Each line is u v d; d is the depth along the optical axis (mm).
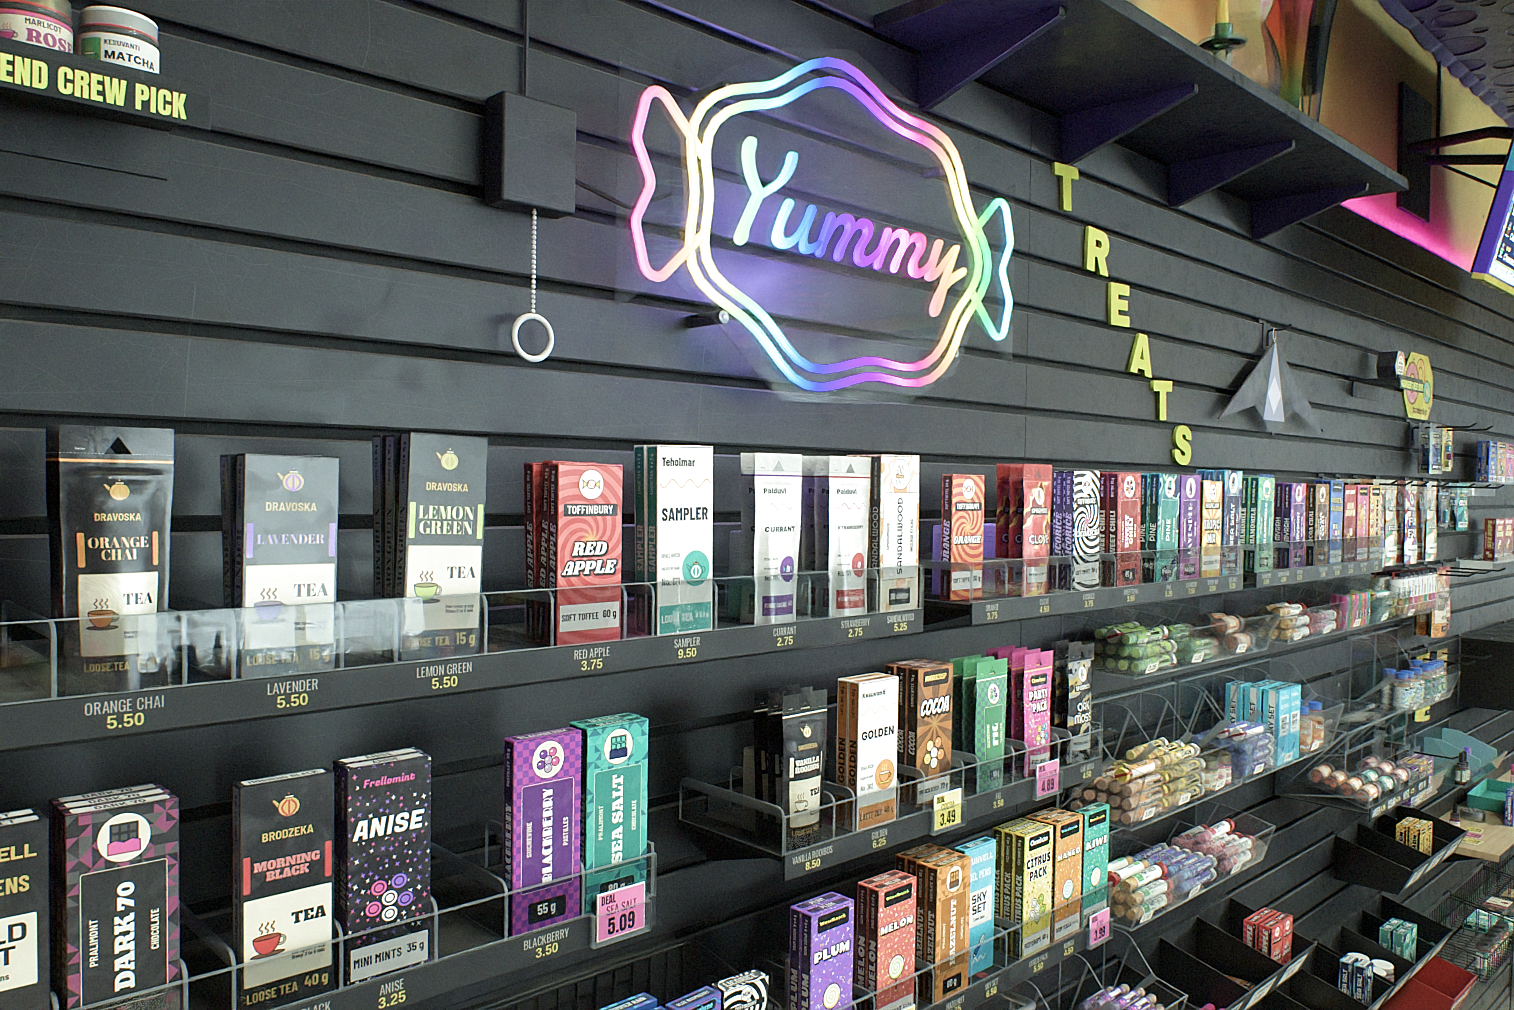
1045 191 1670
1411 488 2547
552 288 1098
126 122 815
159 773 849
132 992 690
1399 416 2829
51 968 697
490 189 1017
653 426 1170
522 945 881
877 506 1178
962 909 1297
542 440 1096
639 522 986
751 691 1279
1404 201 2837
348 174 938
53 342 792
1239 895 2231
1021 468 1404
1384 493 2515
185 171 849
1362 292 2618
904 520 1202
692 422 1207
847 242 1280
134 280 827
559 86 1078
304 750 926
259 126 886
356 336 947
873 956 1197
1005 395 1612
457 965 842
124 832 685
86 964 672
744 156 1169
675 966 1212
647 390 1163
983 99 1556
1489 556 3301
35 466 787
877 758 1182
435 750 1008
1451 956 3318
